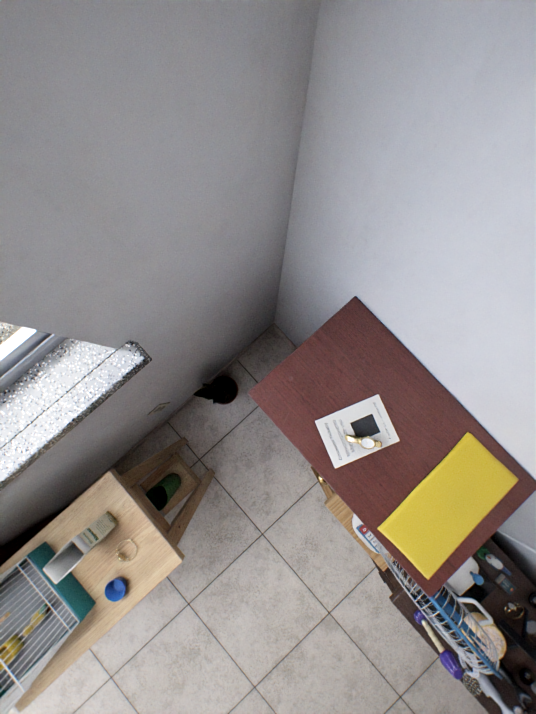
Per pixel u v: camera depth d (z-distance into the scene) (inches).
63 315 11.77
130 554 28.03
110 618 27.42
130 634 52.42
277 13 8.20
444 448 19.37
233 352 49.06
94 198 8.68
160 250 12.93
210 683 51.45
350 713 50.76
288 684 51.33
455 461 19.13
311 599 52.82
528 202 8.29
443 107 8.28
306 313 33.78
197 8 6.75
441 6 6.85
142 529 28.27
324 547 53.78
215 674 51.60
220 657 51.89
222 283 21.20
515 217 8.83
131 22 6.11
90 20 5.66
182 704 51.12
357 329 20.30
